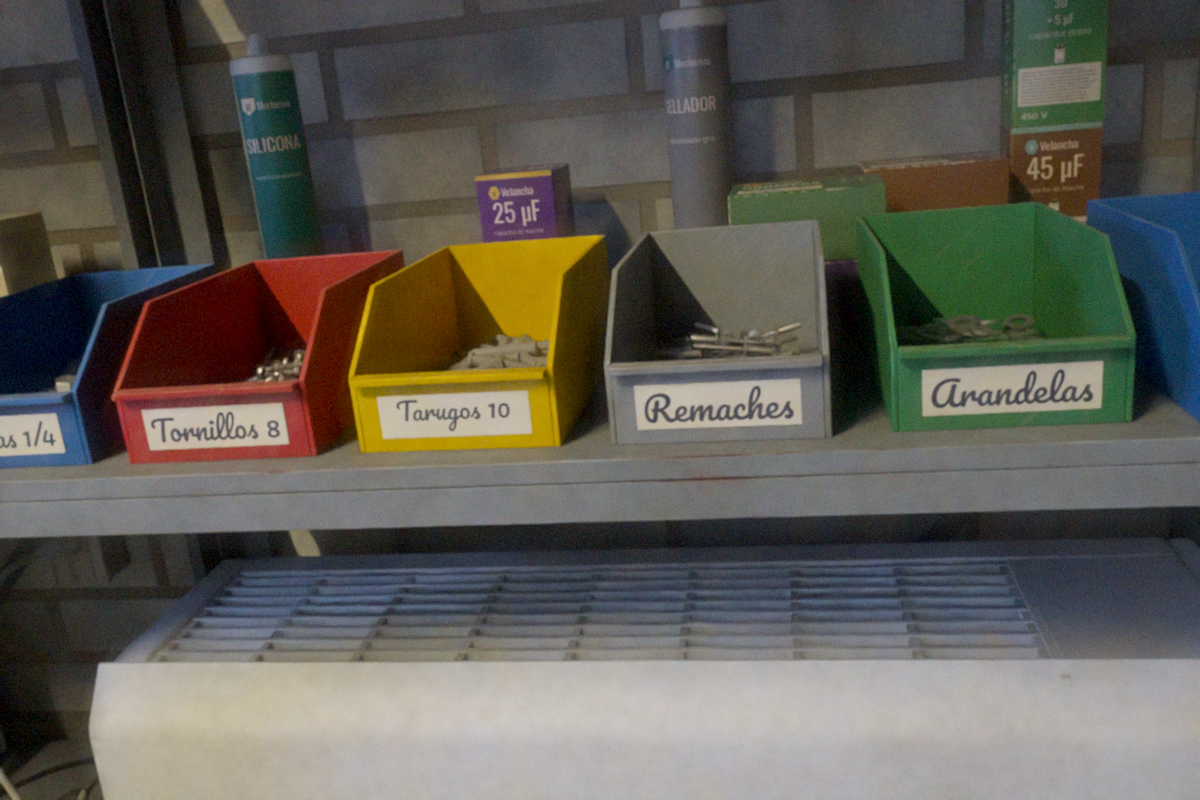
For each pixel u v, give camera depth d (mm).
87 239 1023
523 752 675
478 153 942
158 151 963
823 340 496
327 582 856
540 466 511
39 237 931
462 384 528
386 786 698
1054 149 780
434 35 917
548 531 1040
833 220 676
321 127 956
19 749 1171
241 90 865
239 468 544
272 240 898
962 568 771
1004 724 624
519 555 857
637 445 520
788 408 502
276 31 937
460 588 820
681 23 797
